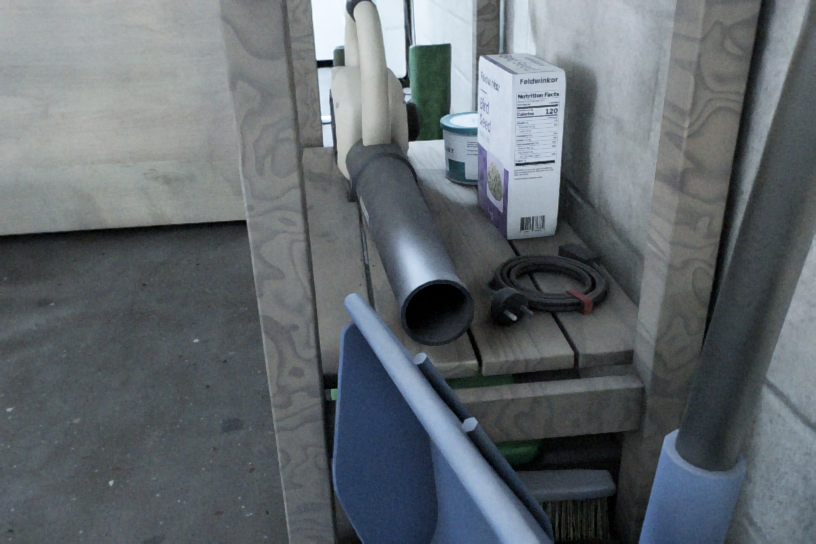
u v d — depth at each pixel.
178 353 1.130
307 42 1.297
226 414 0.983
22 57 1.408
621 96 0.819
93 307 1.279
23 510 0.831
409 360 0.447
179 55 1.436
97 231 1.610
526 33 1.197
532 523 0.365
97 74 1.435
